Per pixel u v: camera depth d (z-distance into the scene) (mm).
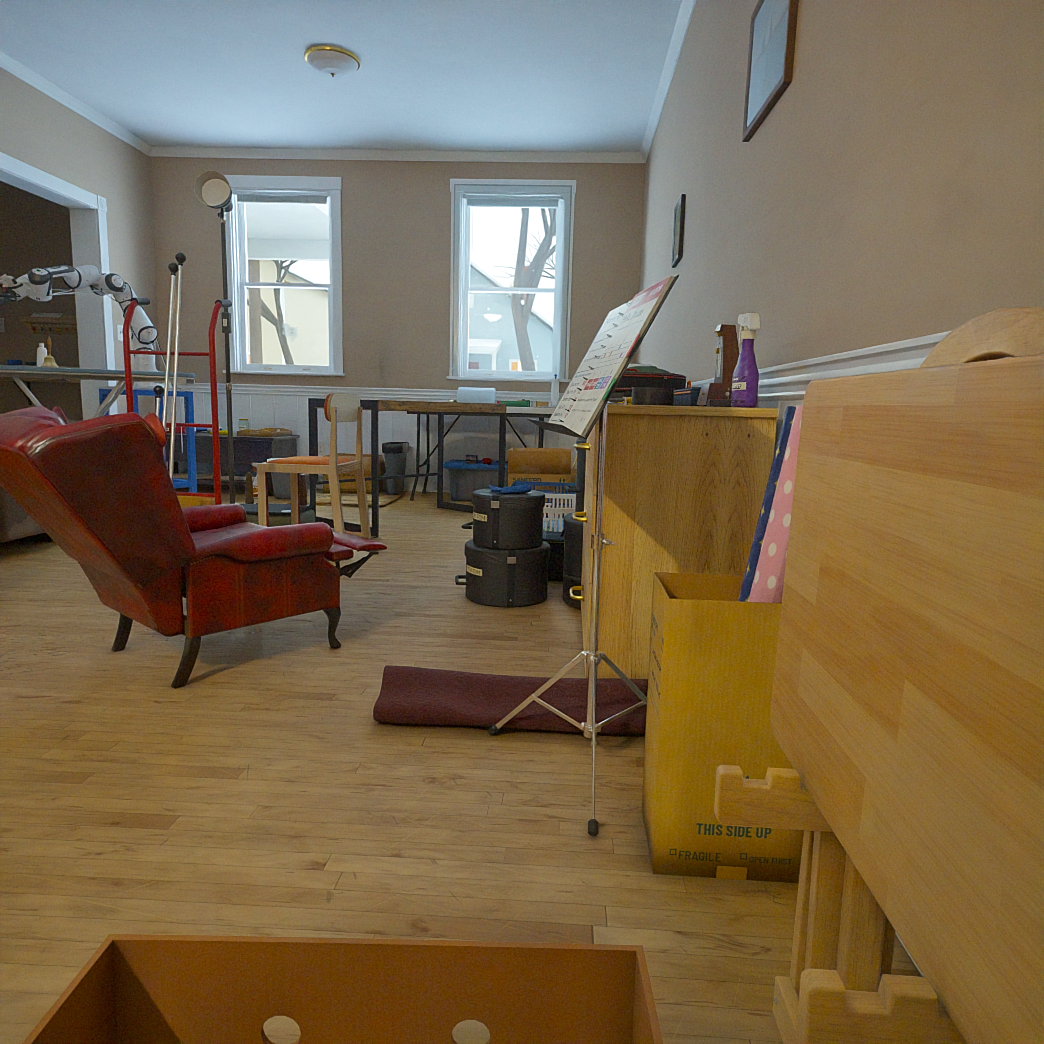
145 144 5936
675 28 3906
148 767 1510
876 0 1372
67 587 2888
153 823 1314
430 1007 701
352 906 1111
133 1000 700
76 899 1116
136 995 699
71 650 2184
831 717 613
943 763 438
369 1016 703
